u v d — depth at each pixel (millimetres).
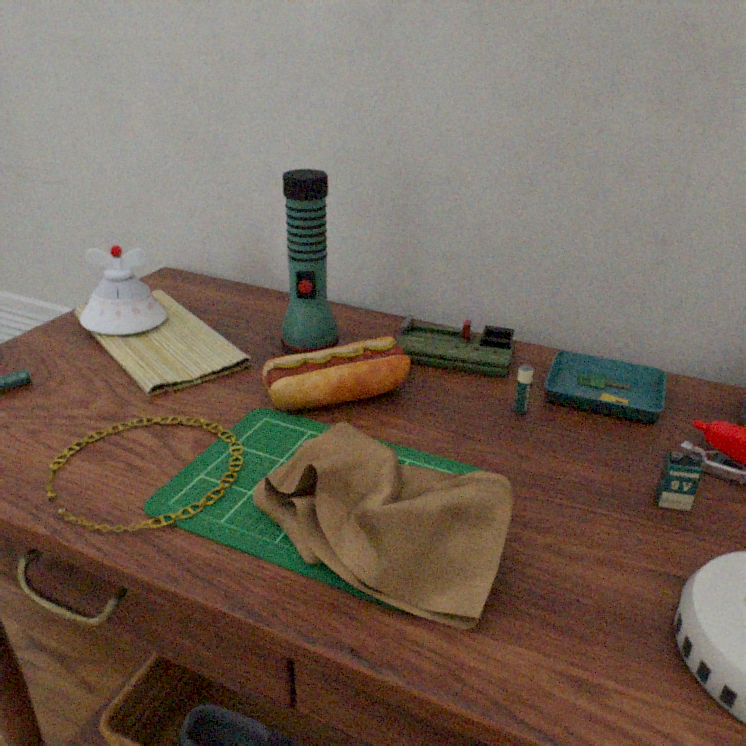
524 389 672
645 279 755
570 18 676
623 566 507
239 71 855
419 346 768
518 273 815
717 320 741
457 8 716
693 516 557
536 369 768
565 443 644
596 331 805
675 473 547
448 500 472
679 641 441
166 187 984
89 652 1375
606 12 661
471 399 710
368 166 837
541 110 724
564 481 594
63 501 559
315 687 529
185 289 951
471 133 766
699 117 666
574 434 657
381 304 916
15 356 772
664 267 741
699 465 543
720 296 729
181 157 950
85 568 522
